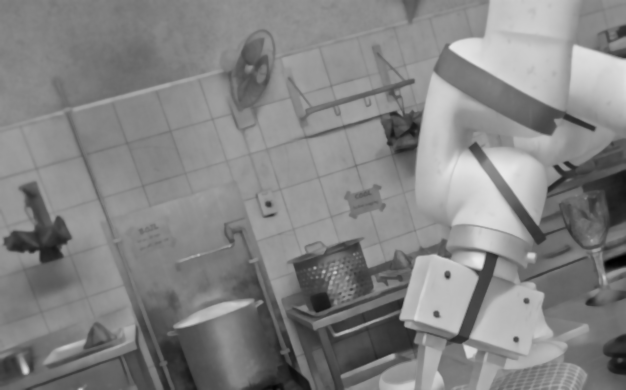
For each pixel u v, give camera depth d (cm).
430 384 67.2
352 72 362.8
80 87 326.7
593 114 90.0
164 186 340.8
